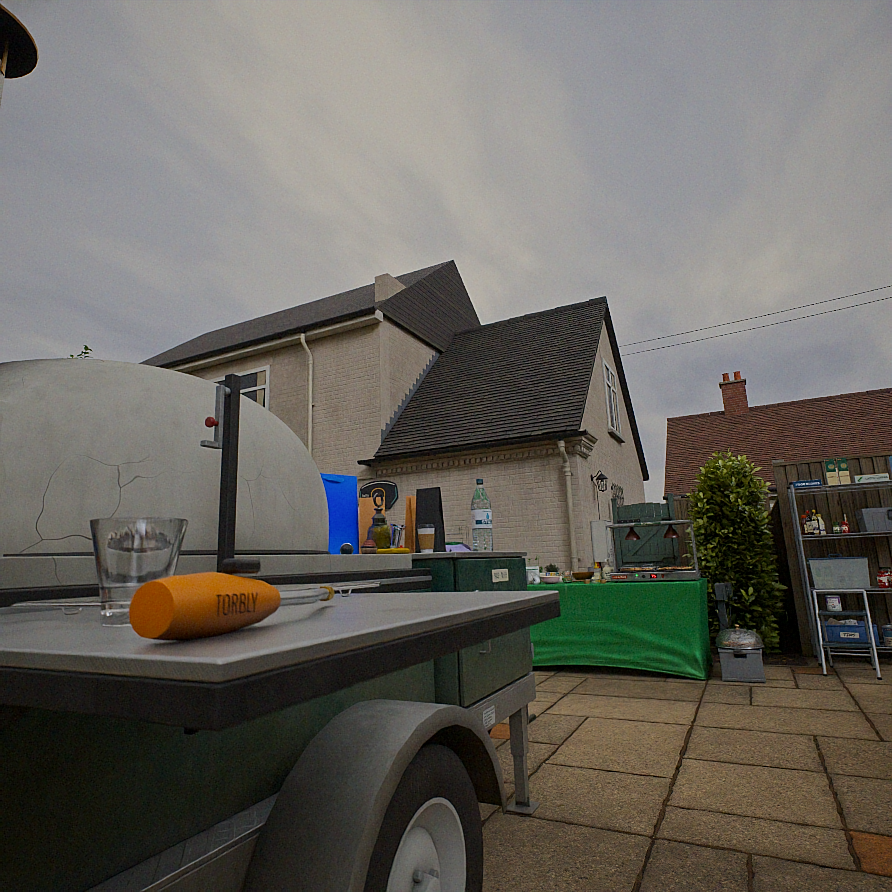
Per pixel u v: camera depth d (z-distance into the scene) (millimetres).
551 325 11113
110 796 925
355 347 10131
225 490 1147
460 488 8774
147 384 1369
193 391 1440
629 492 11400
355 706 1336
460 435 8833
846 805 2229
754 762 2721
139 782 970
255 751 1192
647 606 4789
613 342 11649
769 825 2093
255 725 1201
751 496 5737
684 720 3455
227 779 1124
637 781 2547
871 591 5204
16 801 812
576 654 4967
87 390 1275
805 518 5363
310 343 10632
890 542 5201
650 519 9091
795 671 4719
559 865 1877
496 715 2055
